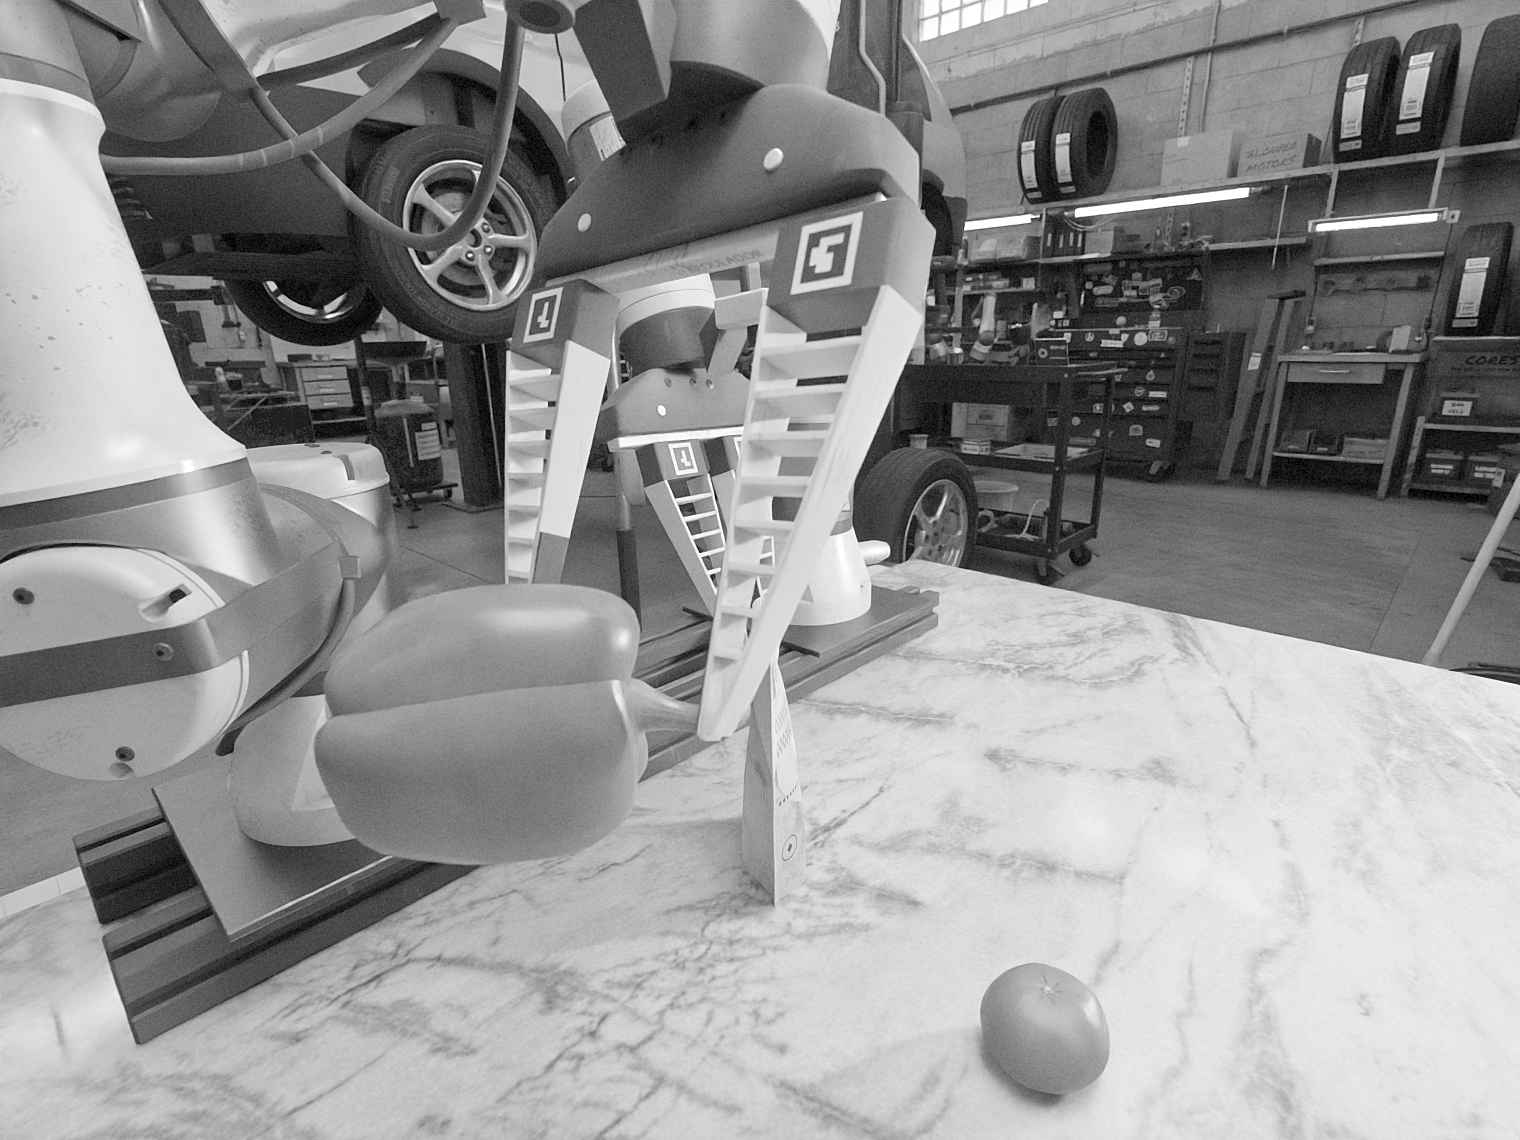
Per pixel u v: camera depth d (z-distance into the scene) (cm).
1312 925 40.8
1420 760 55.9
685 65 20.7
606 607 20.2
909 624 79.4
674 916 42.3
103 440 26.7
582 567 363.2
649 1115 31.5
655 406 42.7
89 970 39.5
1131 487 518.8
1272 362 491.2
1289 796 51.9
